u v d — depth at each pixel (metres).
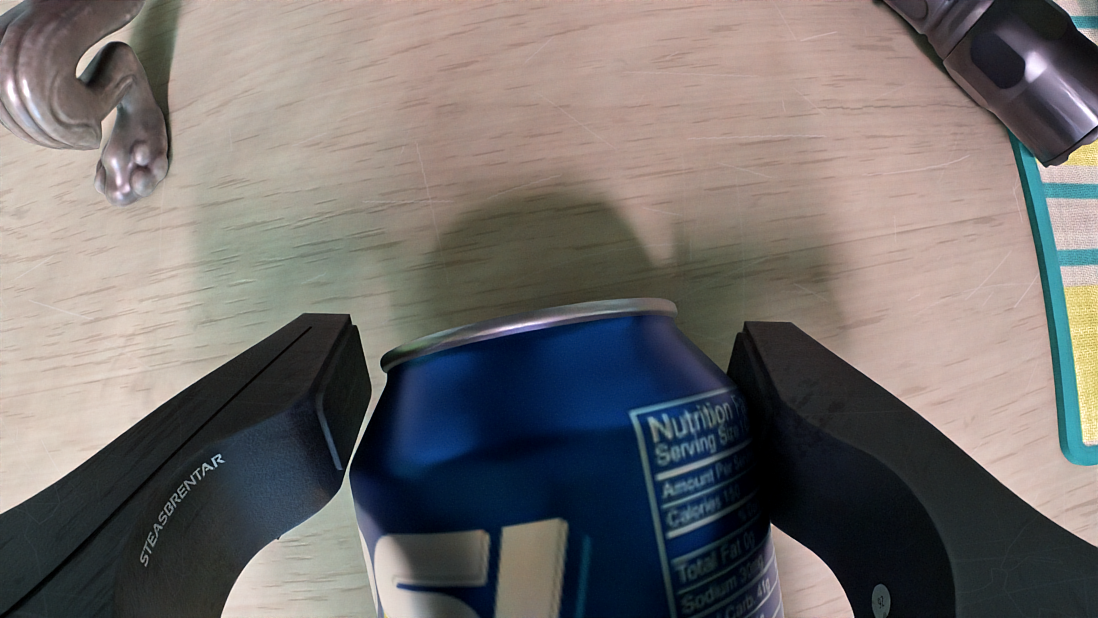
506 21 0.140
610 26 0.139
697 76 0.137
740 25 0.139
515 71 0.138
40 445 0.125
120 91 0.119
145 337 0.129
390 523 0.067
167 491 0.059
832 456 0.070
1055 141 0.111
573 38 0.139
